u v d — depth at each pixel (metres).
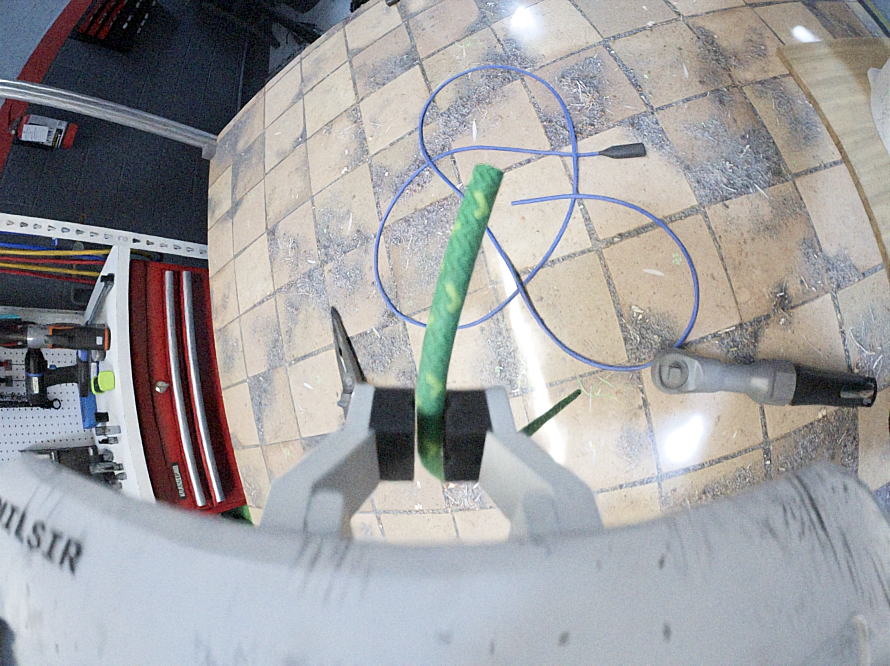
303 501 0.058
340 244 0.505
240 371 0.619
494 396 0.088
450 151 0.422
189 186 1.494
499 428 0.079
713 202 0.287
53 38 0.668
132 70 1.181
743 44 0.246
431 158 0.440
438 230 0.431
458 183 0.420
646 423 0.315
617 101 0.331
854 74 0.154
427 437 0.088
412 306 0.444
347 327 0.492
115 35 0.981
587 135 0.348
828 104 0.189
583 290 0.351
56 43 0.698
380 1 0.510
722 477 0.272
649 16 0.301
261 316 0.589
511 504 0.075
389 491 0.452
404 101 0.465
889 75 0.094
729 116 0.270
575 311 0.354
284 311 0.558
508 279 0.388
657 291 0.316
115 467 0.574
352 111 0.513
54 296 0.844
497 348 0.392
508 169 0.391
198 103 1.588
